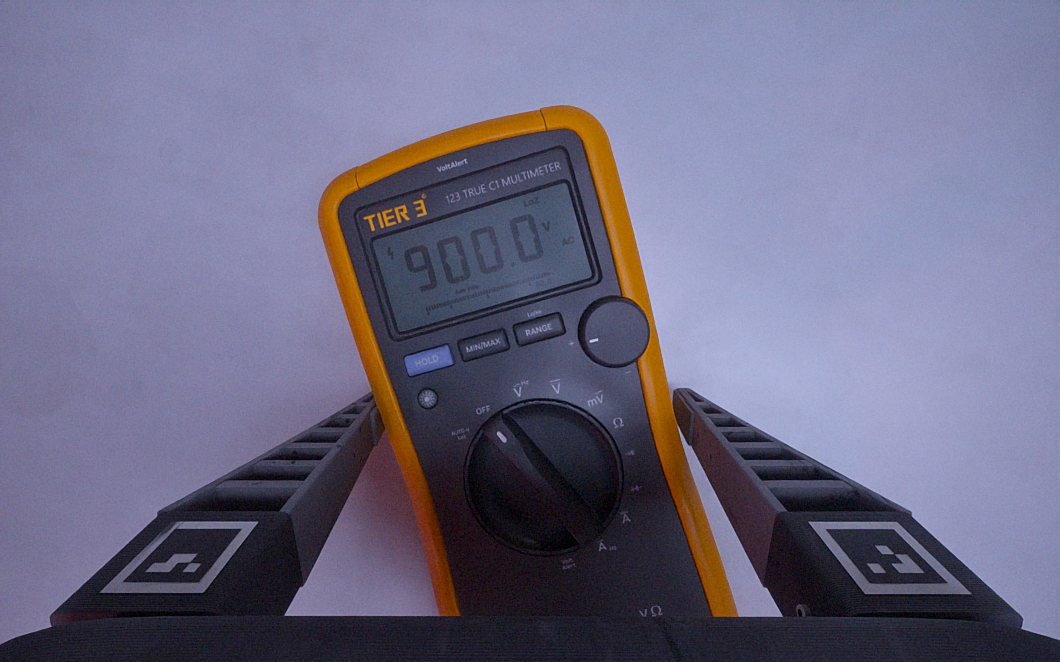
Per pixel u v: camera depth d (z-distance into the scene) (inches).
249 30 6.65
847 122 6.27
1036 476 6.39
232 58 6.69
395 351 5.32
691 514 5.24
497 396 5.27
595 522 5.18
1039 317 6.27
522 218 5.24
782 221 6.39
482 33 6.47
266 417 6.97
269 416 6.96
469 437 5.30
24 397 7.17
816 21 6.22
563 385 5.22
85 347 7.07
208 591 2.93
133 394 7.06
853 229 6.34
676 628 2.34
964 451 6.43
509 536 5.40
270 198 6.77
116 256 6.96
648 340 4.99
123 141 6.85
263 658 2.21
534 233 5.24
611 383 5.20
